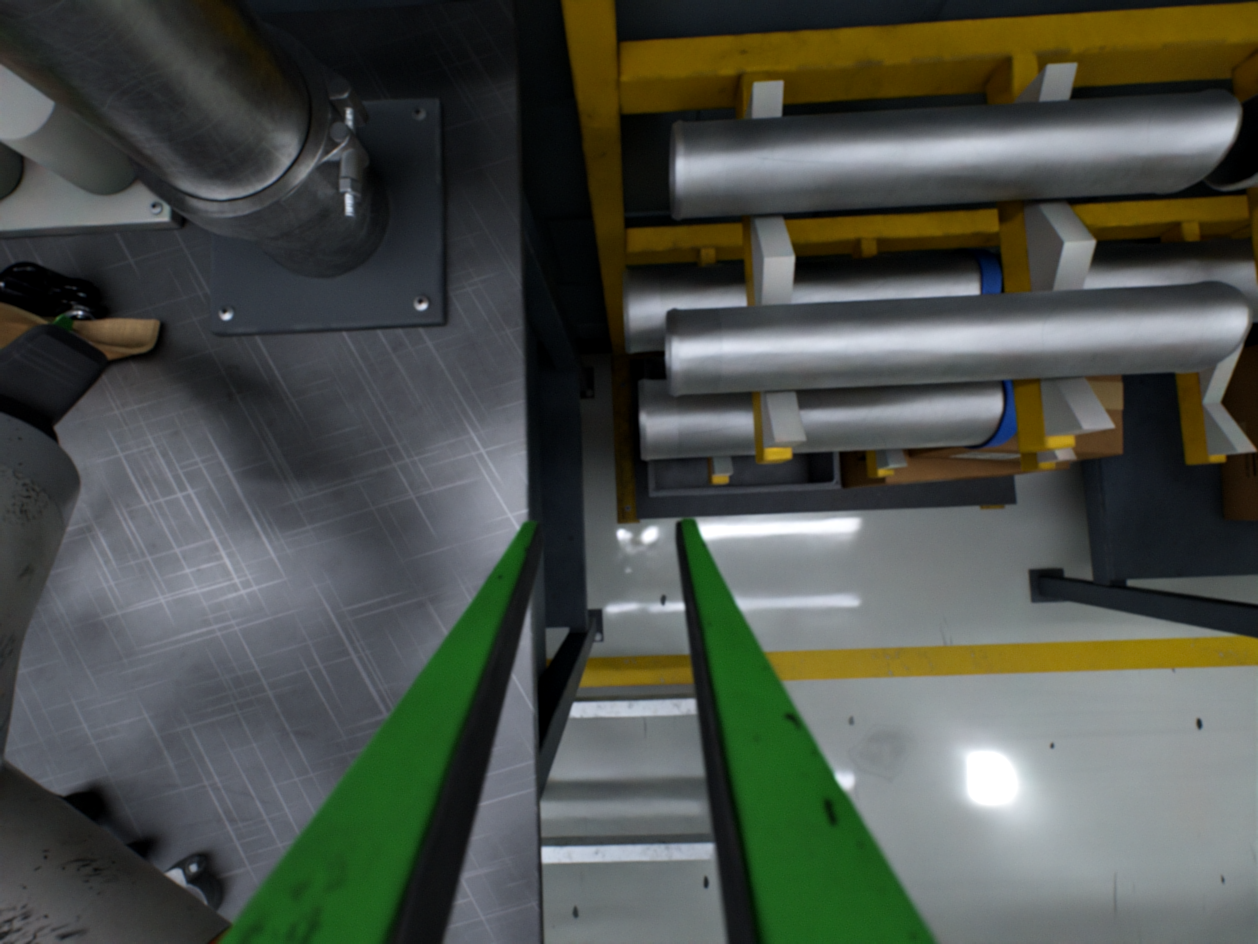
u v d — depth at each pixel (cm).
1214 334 33.8
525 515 36.6
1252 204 43.2
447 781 5.9
